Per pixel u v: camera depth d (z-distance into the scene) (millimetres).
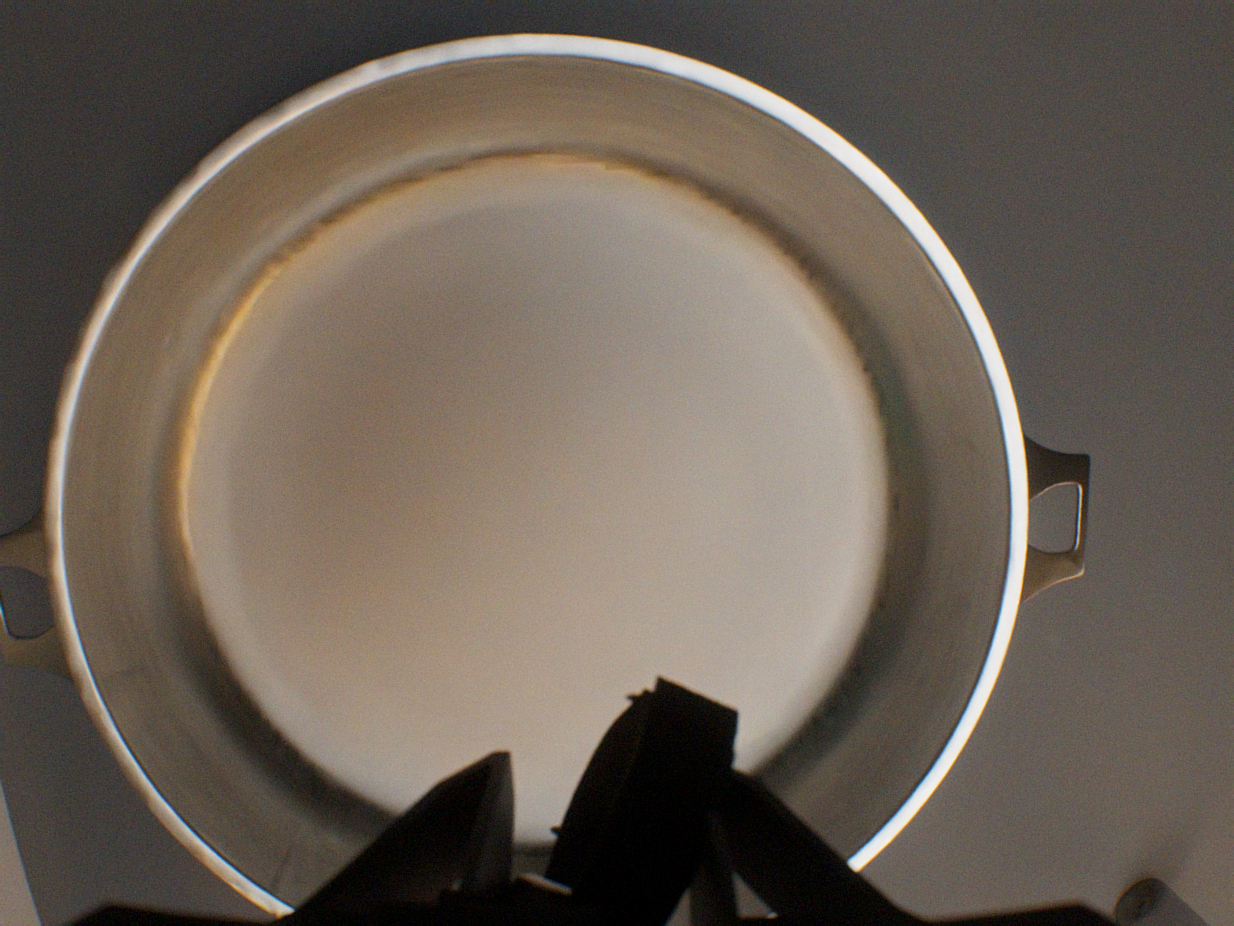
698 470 298
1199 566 335
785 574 308
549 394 288
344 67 267
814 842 114
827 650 315
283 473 284
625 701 311
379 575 294
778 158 245
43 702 296
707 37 276
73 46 254
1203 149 301
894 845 345
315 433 282
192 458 274
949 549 284
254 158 217
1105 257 305
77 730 300
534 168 269
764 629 312
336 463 285
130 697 248
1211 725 353
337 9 263
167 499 270
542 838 315
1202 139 300
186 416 268
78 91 258
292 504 286
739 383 293
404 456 287
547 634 304
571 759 314
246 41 261
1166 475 325
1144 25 289
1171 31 290
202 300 251
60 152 261
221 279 252
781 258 281
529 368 285
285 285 269
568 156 266
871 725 298
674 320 287
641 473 296
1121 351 313
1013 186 296
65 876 311
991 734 339
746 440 297
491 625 301
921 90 286
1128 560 330
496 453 290
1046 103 291
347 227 267
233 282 257
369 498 288
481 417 287
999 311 305
